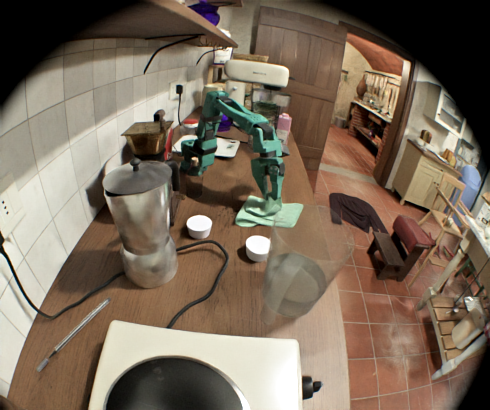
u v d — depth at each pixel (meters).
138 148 0.421
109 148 0.527
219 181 0.679
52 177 0.344
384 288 1.651
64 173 0.378
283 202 0.634
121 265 0.444
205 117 0.547
